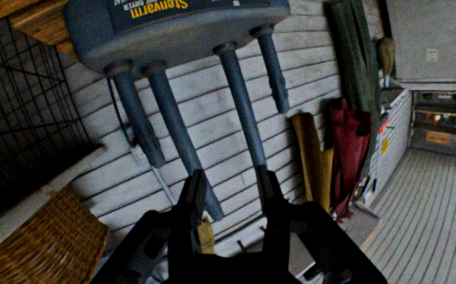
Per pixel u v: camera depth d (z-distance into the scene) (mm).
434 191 1036
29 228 127
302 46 562
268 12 183
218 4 151
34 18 91
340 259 51
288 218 75
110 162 387
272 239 61
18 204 90
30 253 114
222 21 175
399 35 741
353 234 838
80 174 358
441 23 471
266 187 99
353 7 494
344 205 753
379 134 1055
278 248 57
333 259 55
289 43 533
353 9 498
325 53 616
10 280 87
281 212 79
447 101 1126
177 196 491
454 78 524
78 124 331
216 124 490
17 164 241
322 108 673
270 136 586
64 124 316
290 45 537
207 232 465
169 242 63
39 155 291
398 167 1629
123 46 140
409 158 1643
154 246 83
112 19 116
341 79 695
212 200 359
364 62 592
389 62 758
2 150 234
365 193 1063
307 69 586
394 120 1233
